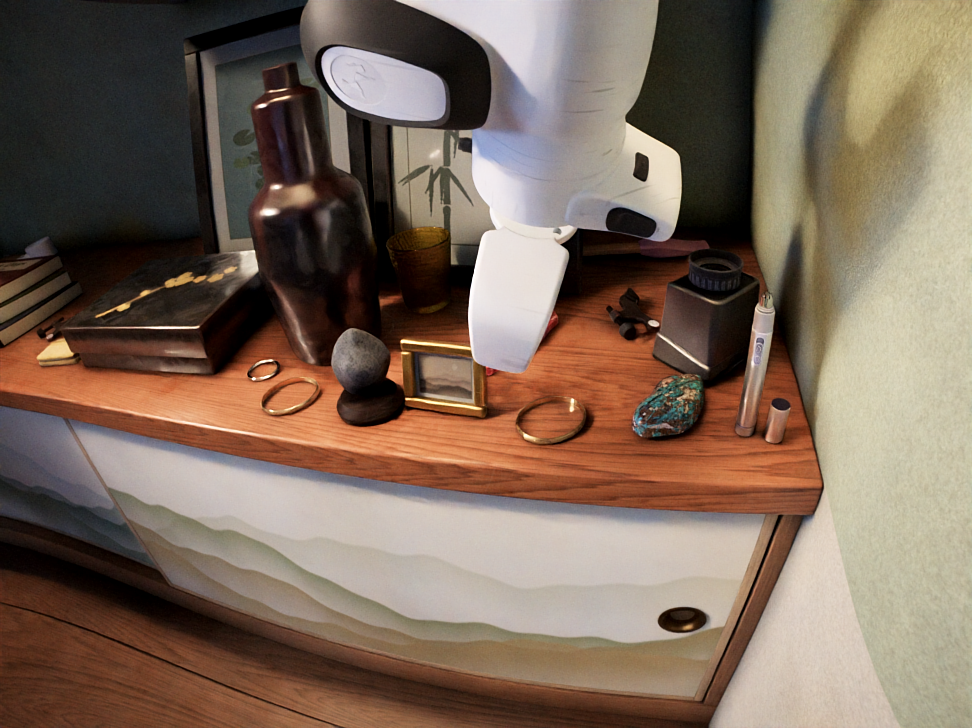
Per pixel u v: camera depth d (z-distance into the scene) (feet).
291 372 2.025
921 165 0.831
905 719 0.803
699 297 1.615
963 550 0.685
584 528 1.688
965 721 0.694
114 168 3.521
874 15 1.013
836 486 1.194
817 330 1.459
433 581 2.054
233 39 2.419
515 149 0.963
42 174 3.737
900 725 0.816
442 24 0.755
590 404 1.696
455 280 2.426
